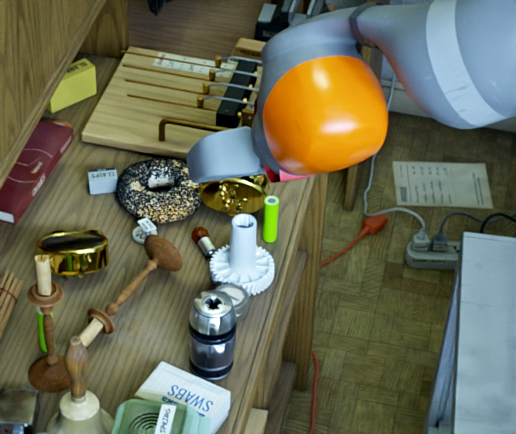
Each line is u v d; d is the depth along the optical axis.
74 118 1.947
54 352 1.605
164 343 1.624
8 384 1.564
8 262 1.717
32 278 1.697
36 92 1.654
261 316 1.664
